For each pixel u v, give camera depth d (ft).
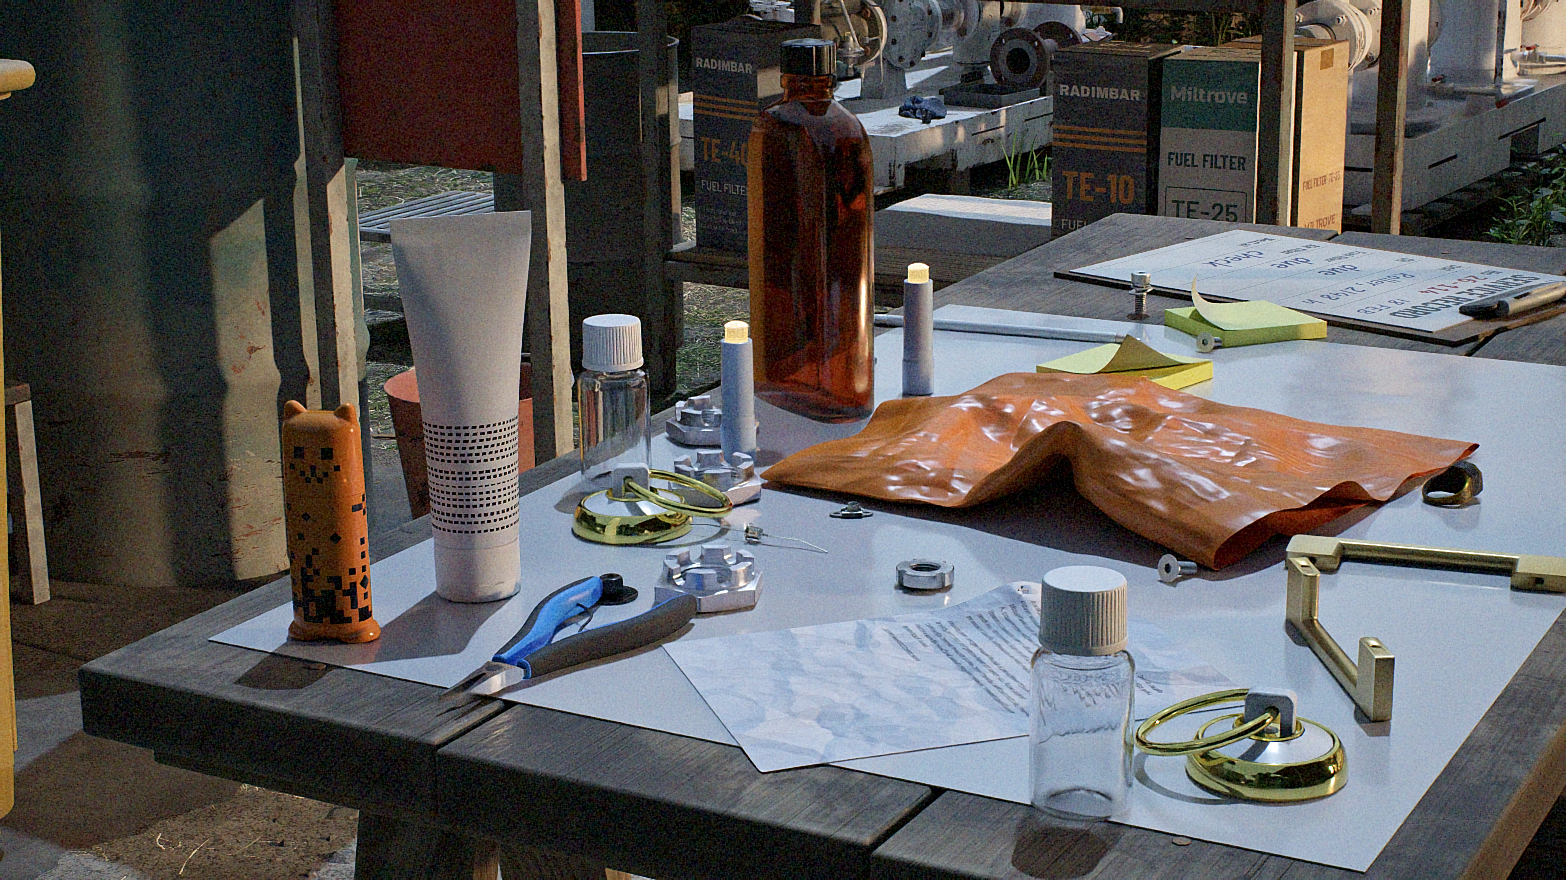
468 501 3.708
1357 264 6.001
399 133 11.633
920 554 3.949
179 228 11.749
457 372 3.668
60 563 12.299
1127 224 6.631
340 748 3.317
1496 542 3.966
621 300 16.422
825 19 22.935
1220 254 6.141
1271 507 3.897
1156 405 4.746
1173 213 13.614
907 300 4.875
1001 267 6.112
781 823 2.980
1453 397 4.839
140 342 11.859
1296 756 3.028
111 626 11.620
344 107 11.787
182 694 3.438
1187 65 13.380
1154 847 2.899
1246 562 3.888
